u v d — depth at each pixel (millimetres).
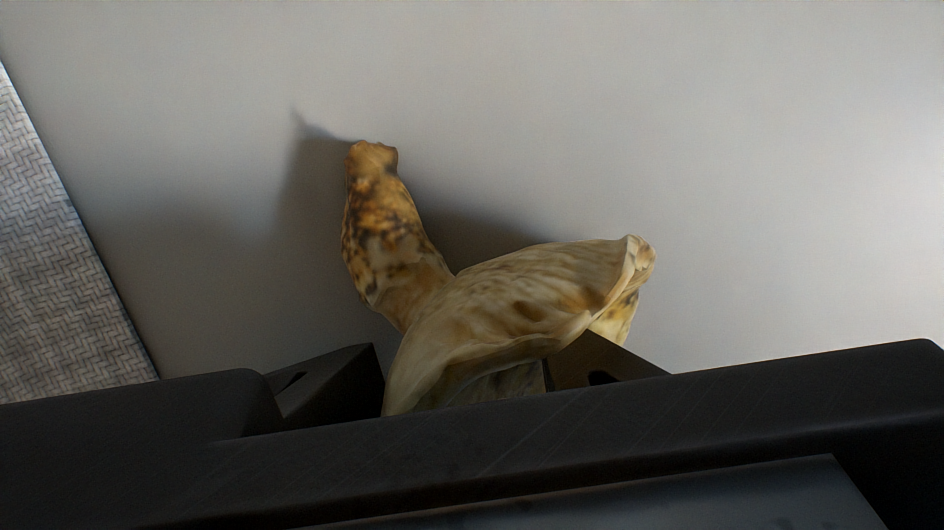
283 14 103
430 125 107
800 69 104
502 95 106
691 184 109
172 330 118
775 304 115
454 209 111
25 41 105
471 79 105
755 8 102
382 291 95
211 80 106
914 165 108
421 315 82
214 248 114
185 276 115
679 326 116
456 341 72
